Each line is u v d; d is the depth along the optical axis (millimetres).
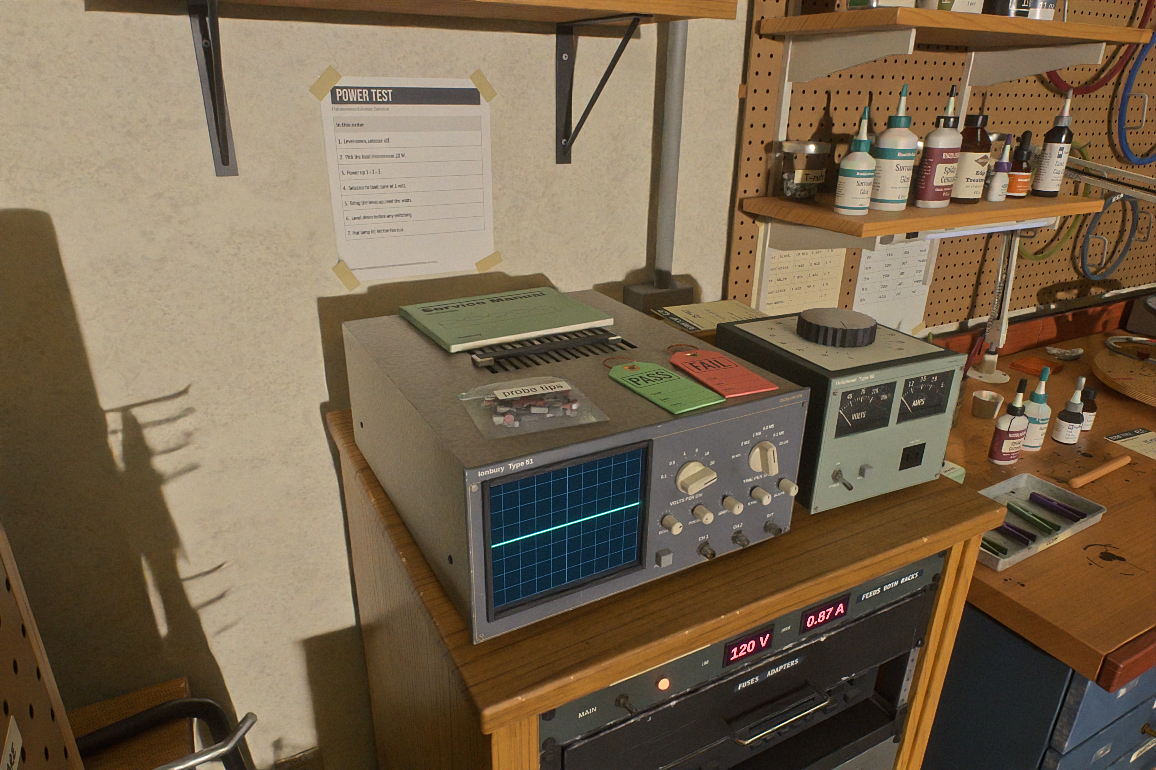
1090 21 1466
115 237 825
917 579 774
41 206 784
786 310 1336
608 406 597
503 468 506
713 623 596
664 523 597
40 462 867
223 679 1079
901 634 795
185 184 840
